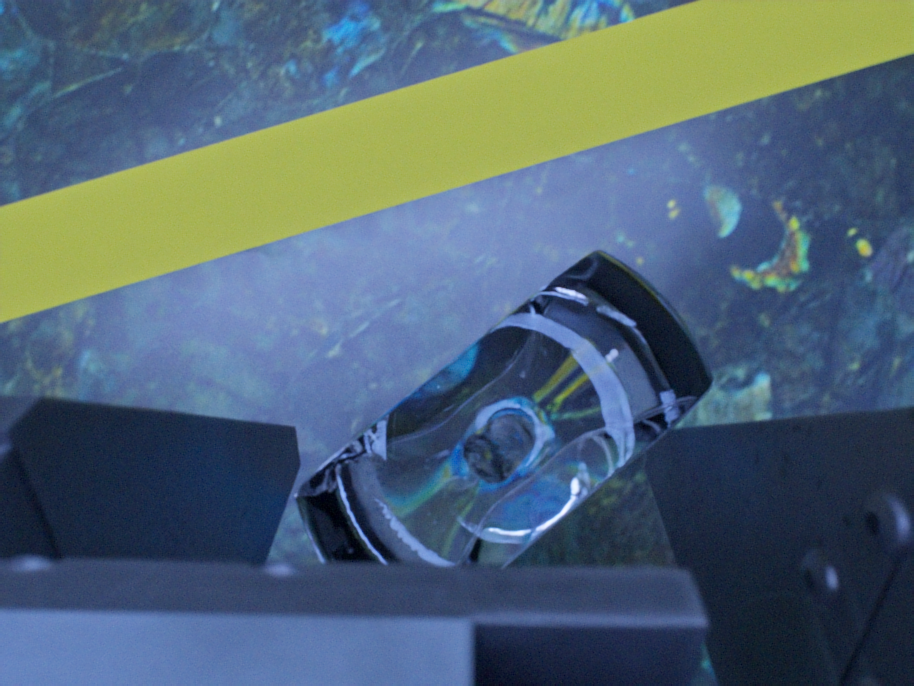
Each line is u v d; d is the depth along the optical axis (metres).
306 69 0.234
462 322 0.221
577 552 0.210
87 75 0.238
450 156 0.228
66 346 0.225
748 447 0.095
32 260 0.229
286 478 0.142
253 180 0.230
